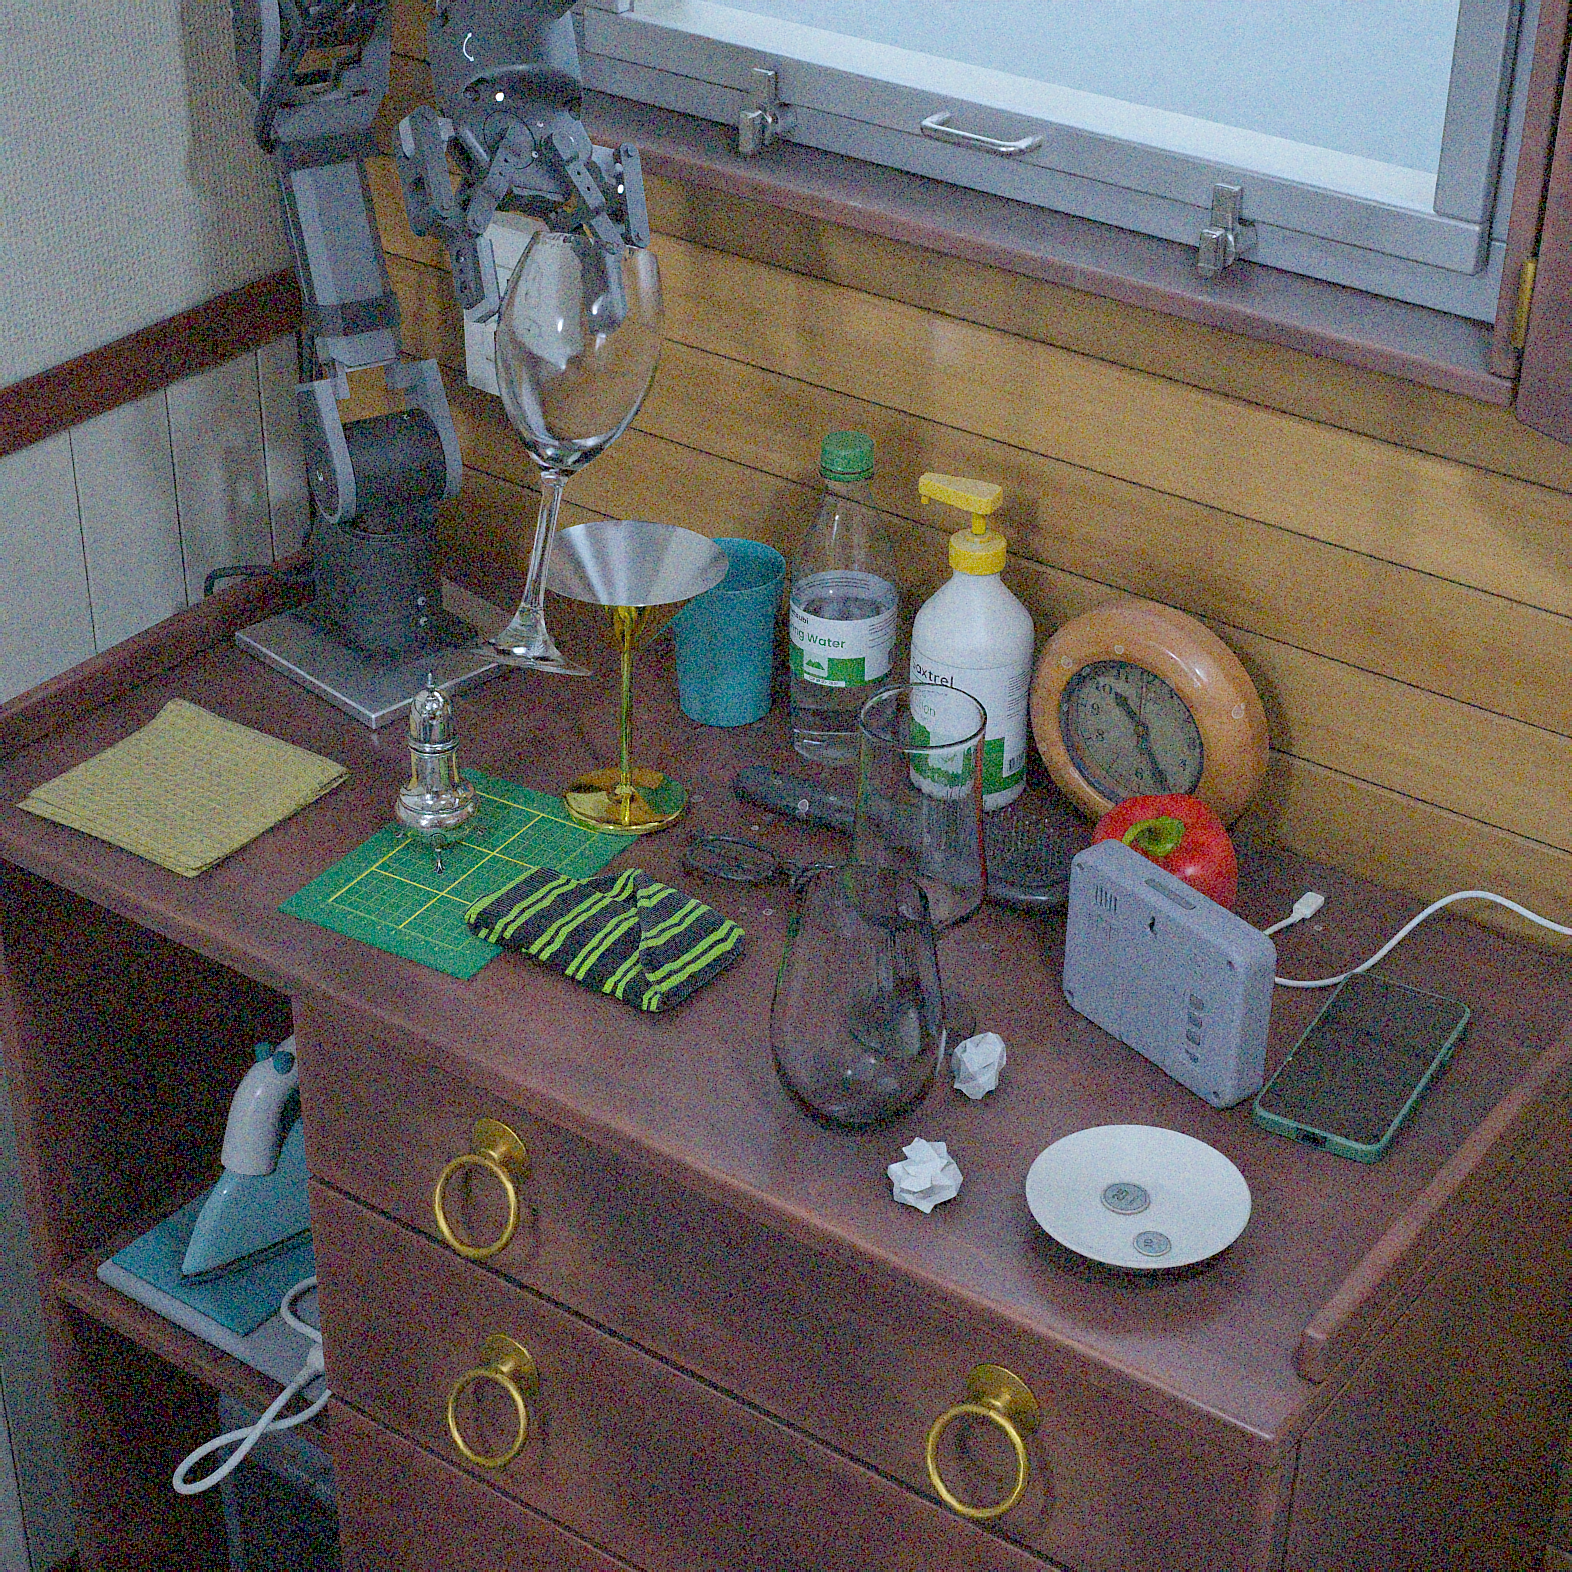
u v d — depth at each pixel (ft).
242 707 6.260
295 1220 6.663
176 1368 7.156
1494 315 5.079
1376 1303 4.660
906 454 6.009
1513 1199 5.124
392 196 6.564
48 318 6.294
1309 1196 4.949
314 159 6.063
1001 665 5.764
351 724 6.207
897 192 5.601
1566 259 4.671
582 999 5.394
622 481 6.513
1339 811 5.744
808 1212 4.901
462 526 6.879
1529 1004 5.417
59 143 6.167
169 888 5.681
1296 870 5.783
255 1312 6.510
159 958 6.633
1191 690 5.576
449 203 4.849
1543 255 4.709
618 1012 5.362
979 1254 4.815
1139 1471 4.731
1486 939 5.592
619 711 6.265
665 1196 5.151
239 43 5.981
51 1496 7.550
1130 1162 4.951
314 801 5.951
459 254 4.897
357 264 6.123
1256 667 5.718
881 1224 4.875
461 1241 5.379
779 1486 5.304
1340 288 5.231
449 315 6.615
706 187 5.738
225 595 6.470
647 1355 5.381
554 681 6.369
